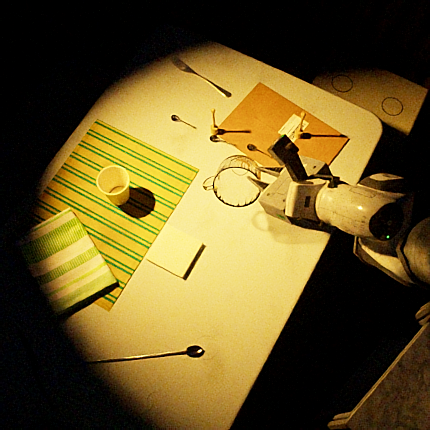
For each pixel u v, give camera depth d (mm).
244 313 1295
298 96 1526
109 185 1388
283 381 1949
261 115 1496
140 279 1323
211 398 1220
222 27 2453
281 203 1075
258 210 1395
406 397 1220
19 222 1375
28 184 1747
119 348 1260
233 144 1454
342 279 2094
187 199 1404
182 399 1219
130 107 1507
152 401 1216
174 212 1390
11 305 1294
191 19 2487
